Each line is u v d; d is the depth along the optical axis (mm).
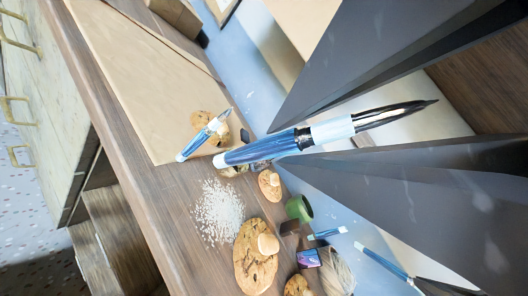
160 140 182
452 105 284
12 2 271
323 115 389
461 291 169
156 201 142
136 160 147
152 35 289
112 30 216
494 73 200
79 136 215
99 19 207
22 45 221
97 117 147
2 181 467
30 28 244
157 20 355
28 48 226
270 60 430
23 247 437
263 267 184
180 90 275
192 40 479
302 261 277
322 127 56
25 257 432
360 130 51
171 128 207
